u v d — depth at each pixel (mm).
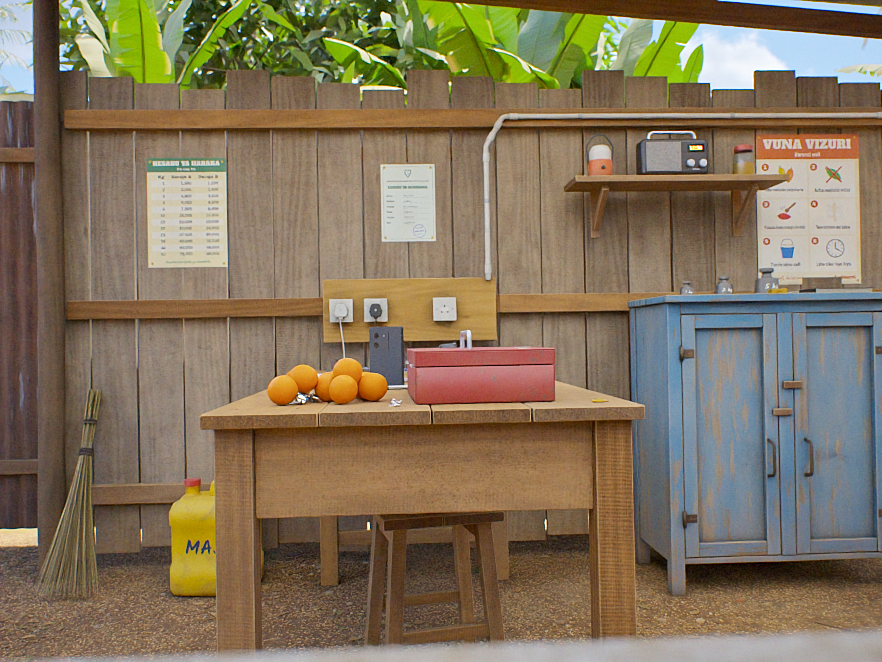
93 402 2833
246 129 2884
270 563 2938
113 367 2872
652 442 2688
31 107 3303
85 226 2870
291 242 2907
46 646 2168
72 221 2868
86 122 2831
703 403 2529
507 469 1225
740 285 2989
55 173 2792
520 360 1271
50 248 2763
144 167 2883
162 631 2265
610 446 1215
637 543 2862
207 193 2892
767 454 2515
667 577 2686
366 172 2922
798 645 170
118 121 2837
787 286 3000
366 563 2916
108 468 2870
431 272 2932
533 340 2950
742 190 2939
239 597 1184
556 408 1183
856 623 2234
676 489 2498
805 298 2493
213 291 2891
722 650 168
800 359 2522
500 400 1268
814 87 3009
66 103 2870
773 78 3001
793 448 2518
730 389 2533
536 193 2953
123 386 2874
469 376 1264
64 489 2803
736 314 2515
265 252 2903
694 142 2807
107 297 2872
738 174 2746
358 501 1213
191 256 2888
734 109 2948
